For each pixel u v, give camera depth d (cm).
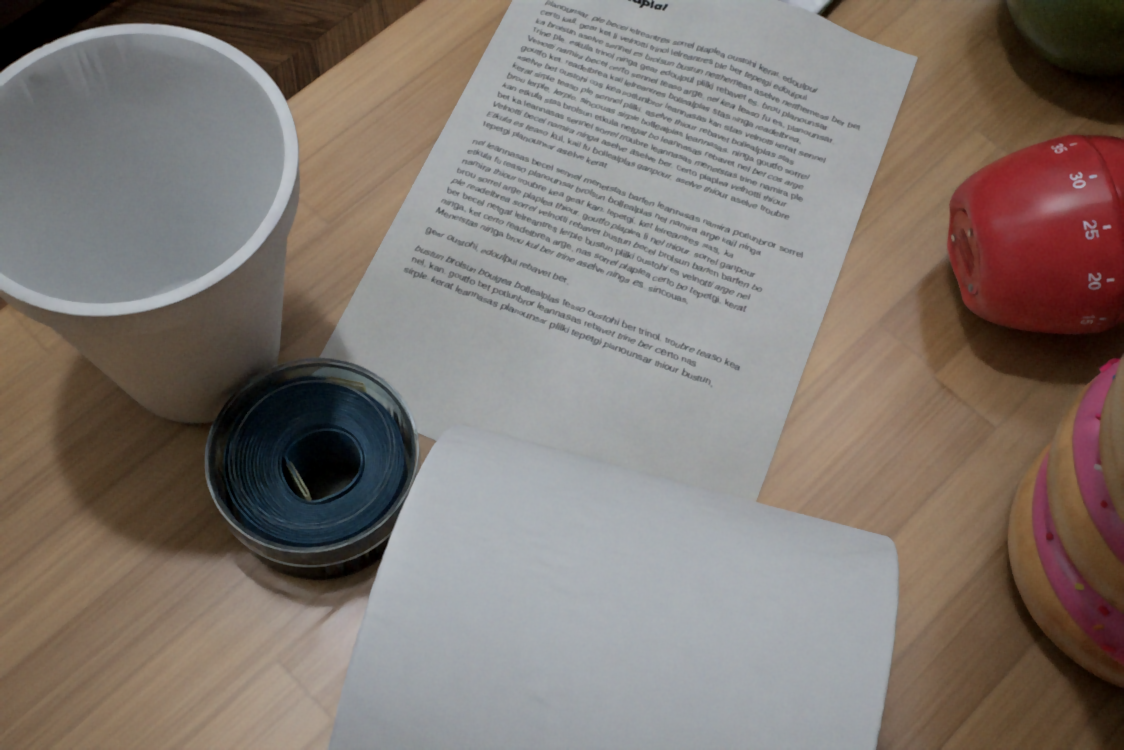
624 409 47.9
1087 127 53.5
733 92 53.5
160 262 47.9
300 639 44.3
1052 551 42.7
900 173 52.4
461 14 55.1
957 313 49.9
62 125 42.1
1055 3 50.3
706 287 50.1
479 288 49.8
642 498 35.4
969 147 53.0
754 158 52.5
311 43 161.1
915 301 50.1
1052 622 43.1
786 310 49.7
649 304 49.7
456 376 48.3
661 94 53.6
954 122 53.5
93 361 42.4
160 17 162.2
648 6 55.4
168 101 42.7
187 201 46.1
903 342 49.3
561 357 48.7
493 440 36.9
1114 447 35.6
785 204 51.6
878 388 48.6
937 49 54.9
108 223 45.5
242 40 161.1
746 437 47.6
